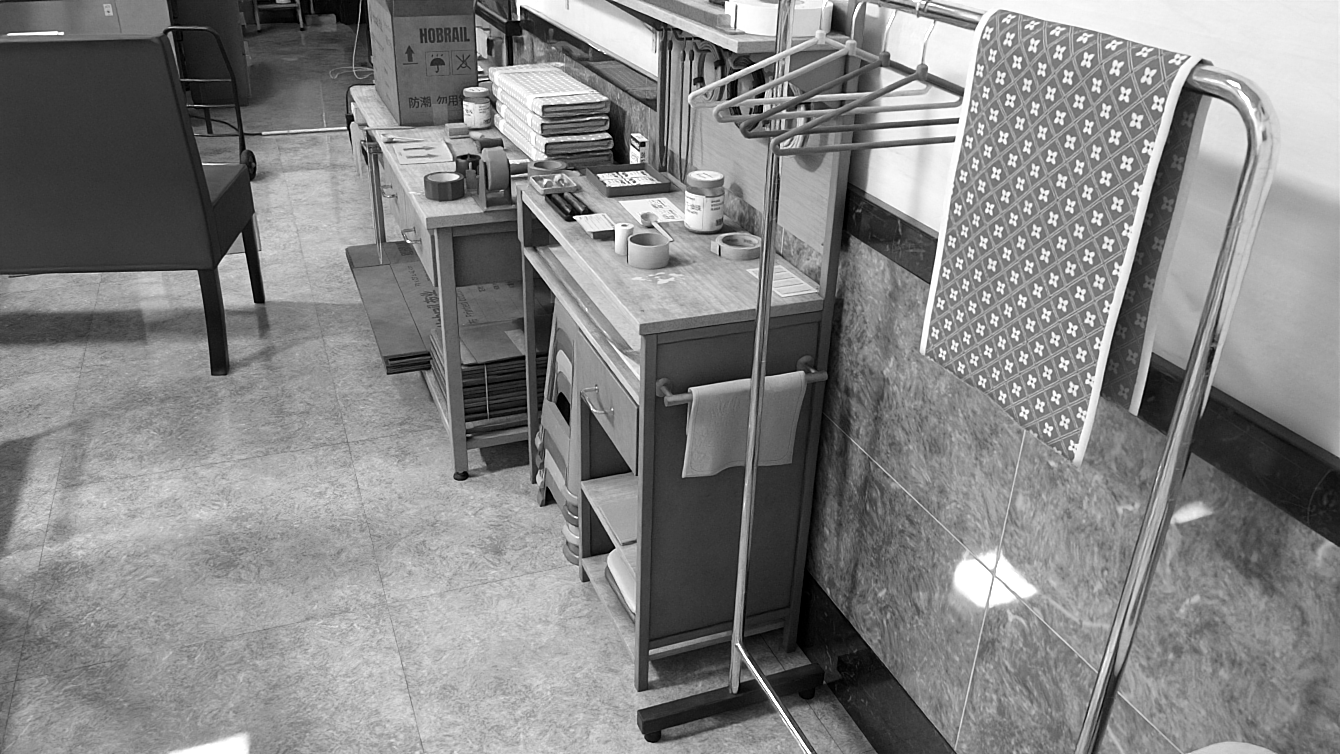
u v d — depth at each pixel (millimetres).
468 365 2954
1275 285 1155
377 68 3689
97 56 2974
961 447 1723
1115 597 1436
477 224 2685
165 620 2432
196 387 3447
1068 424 1099
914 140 1314
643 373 1921
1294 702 1186
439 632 2428
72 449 3082
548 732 2167
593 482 2464
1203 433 1243
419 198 2719
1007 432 1605
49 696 2204
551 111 2914
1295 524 1153
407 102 3329
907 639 1972
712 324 1925
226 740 2117
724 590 2249
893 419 1906
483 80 3996
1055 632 1566
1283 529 1168
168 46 3019
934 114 1690
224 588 2542
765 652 2402
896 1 1283
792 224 2096
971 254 1207
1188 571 1307
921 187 1754
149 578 2566
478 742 2137
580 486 2478
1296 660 1176
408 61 3275
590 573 2521
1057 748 1600
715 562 2203
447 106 3382
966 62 1596
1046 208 1080
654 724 2125
